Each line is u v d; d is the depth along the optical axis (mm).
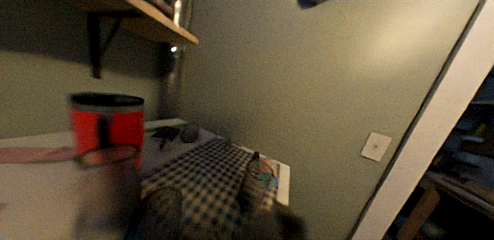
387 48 410
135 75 574
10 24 310
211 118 752
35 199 183
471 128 1285
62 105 415
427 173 1139
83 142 183
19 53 330
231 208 243
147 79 623
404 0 383
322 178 536
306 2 488
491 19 316
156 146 383
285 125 575
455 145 1389
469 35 332
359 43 437
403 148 410
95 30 430
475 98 1283
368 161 464
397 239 1230
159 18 335
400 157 415
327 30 470
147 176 267
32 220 161
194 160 354
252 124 644
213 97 727
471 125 1317
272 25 549
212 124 754
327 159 520
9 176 204
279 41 544
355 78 453
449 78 354
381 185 445
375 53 423
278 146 600
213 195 260
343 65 463
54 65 381
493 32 317
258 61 593
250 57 607
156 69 648
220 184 295
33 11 331
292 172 586
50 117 401
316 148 532
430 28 369
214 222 210
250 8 580
